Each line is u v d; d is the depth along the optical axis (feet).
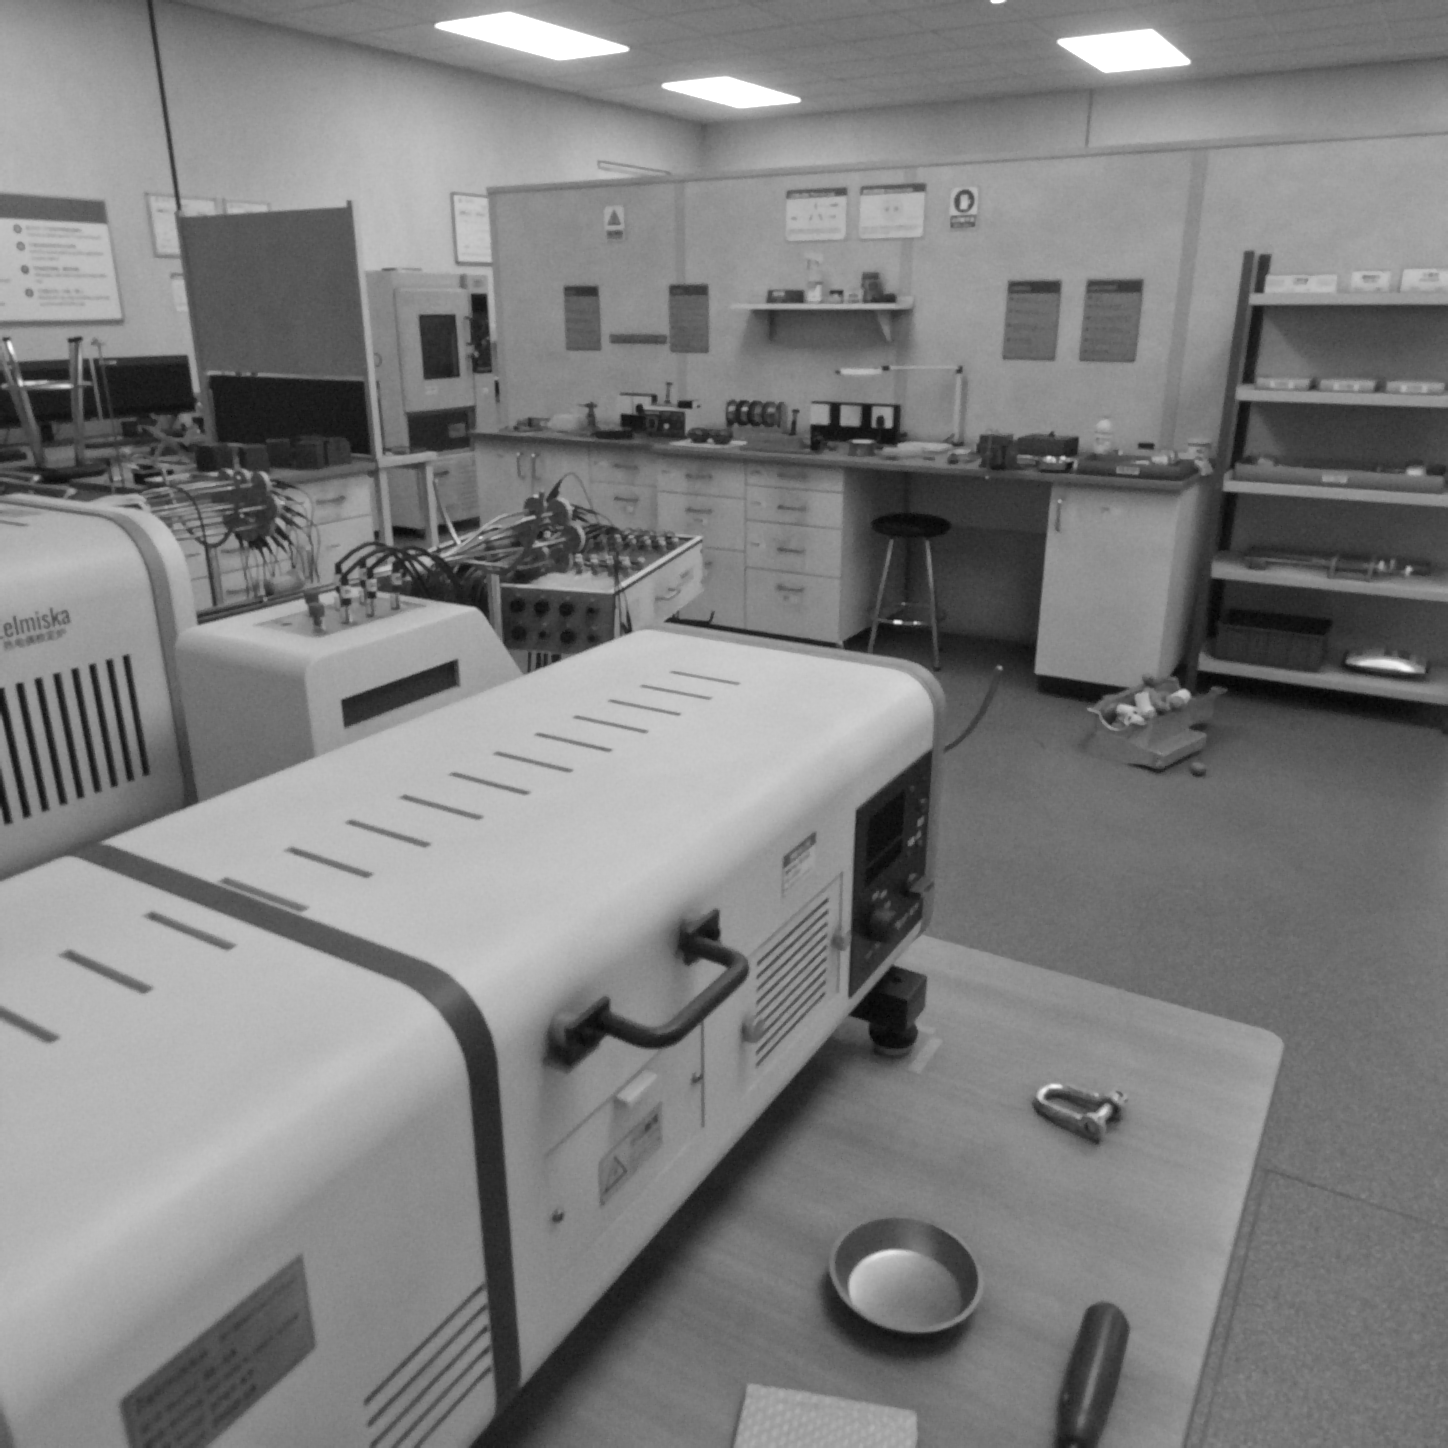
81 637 3.557
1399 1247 6.216
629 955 2.171
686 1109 2.481
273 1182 1.532
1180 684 15.370
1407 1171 6.758
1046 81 29.066
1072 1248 2.837
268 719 3.437
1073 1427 2.307
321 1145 1.596
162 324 22.075
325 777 2.642
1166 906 9.728
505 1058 1.896
